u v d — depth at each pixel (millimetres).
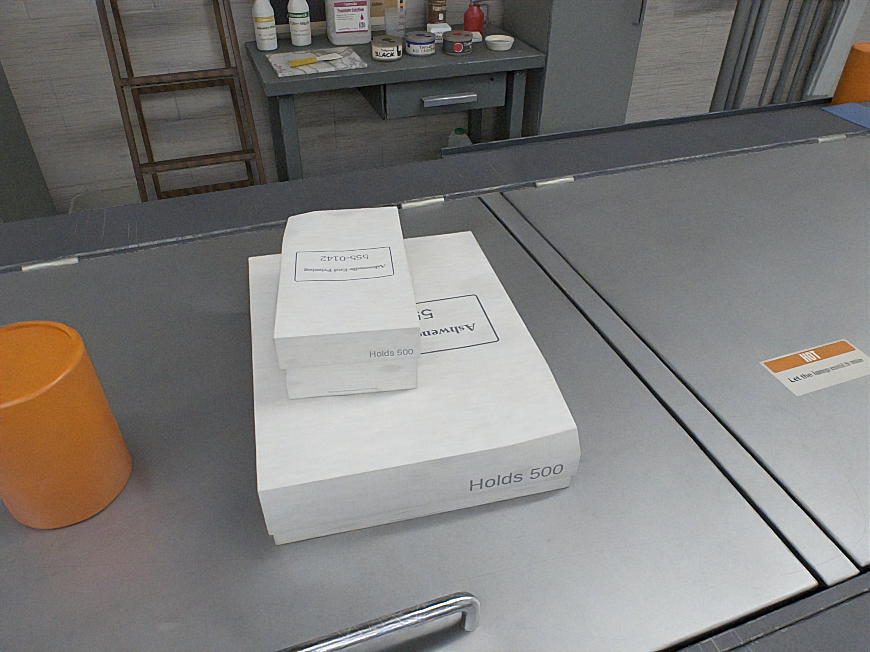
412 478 453
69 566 449
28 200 1999
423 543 466
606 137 1066
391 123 2835
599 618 422
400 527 477
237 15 2383
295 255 532
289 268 517
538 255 775
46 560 452
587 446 539
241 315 679
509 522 481
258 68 2177
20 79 2265
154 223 832
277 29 2454
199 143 2607
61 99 2346
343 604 429
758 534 473
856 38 3407
